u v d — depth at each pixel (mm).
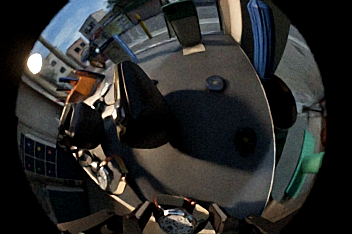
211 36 212
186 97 167
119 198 145
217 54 176
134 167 158
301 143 142
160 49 271
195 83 170
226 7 102
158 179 135
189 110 156
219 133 126
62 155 705
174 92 180
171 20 136
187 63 197
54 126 734
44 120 539
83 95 400
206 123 139
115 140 199
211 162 117
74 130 135
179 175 127
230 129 122
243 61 145
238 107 126
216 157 117
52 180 455
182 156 135
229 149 114
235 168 101
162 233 445
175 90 181
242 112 121
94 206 793
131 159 166
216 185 103
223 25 172
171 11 108
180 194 115
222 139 122
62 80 290
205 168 117
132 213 57
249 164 94
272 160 78
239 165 100
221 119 132
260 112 108
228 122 126
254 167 89
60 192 430
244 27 108
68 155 807
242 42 153
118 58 257
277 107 221
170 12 111
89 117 190
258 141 98
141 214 55
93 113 212
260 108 110
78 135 137
